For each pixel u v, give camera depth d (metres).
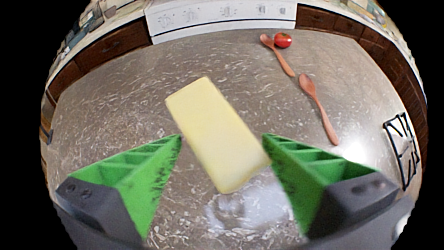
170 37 0.620
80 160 0.265
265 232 0.230
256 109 0.337
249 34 0.482
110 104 0.340
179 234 0.223
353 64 0.457
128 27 0.531
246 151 0.083
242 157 0.081
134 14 0.469
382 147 0.303
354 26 0.784
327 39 0.523
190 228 0.230
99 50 0.545
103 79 0.388
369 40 0.917
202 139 0.084
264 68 0.399
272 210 0.247
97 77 0.396
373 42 0.959
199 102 0.092
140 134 0.304
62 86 0.534
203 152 0.082
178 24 0.585
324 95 0.367
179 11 0.538
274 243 0.220
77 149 0.277
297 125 0.323
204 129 0.086
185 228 0.229
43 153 0.658
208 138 0.085
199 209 0.245
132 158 0.060
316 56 0.447
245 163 0.080
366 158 0.290
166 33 0.594
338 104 0.356
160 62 0.408
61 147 0.272
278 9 0.628
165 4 0.481
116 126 0.311
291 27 0.722
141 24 0.552
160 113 0.328
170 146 0.079
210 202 0.252
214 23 0.628
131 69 0.400
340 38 0.554
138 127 0.311
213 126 0.087
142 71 0.392
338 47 0.503
